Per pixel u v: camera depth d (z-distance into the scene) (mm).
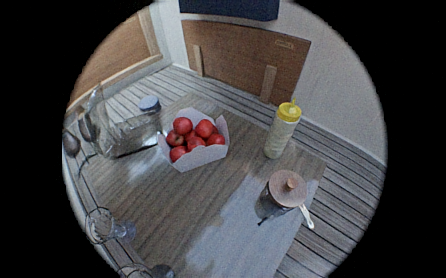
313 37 437
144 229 401
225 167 517
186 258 359
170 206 442
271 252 363
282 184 354
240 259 356
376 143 508
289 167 512
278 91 646
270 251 364
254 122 650
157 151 565
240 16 457
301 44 454
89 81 682
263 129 620
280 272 335
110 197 456
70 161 547
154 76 933
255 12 417
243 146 570
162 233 395
